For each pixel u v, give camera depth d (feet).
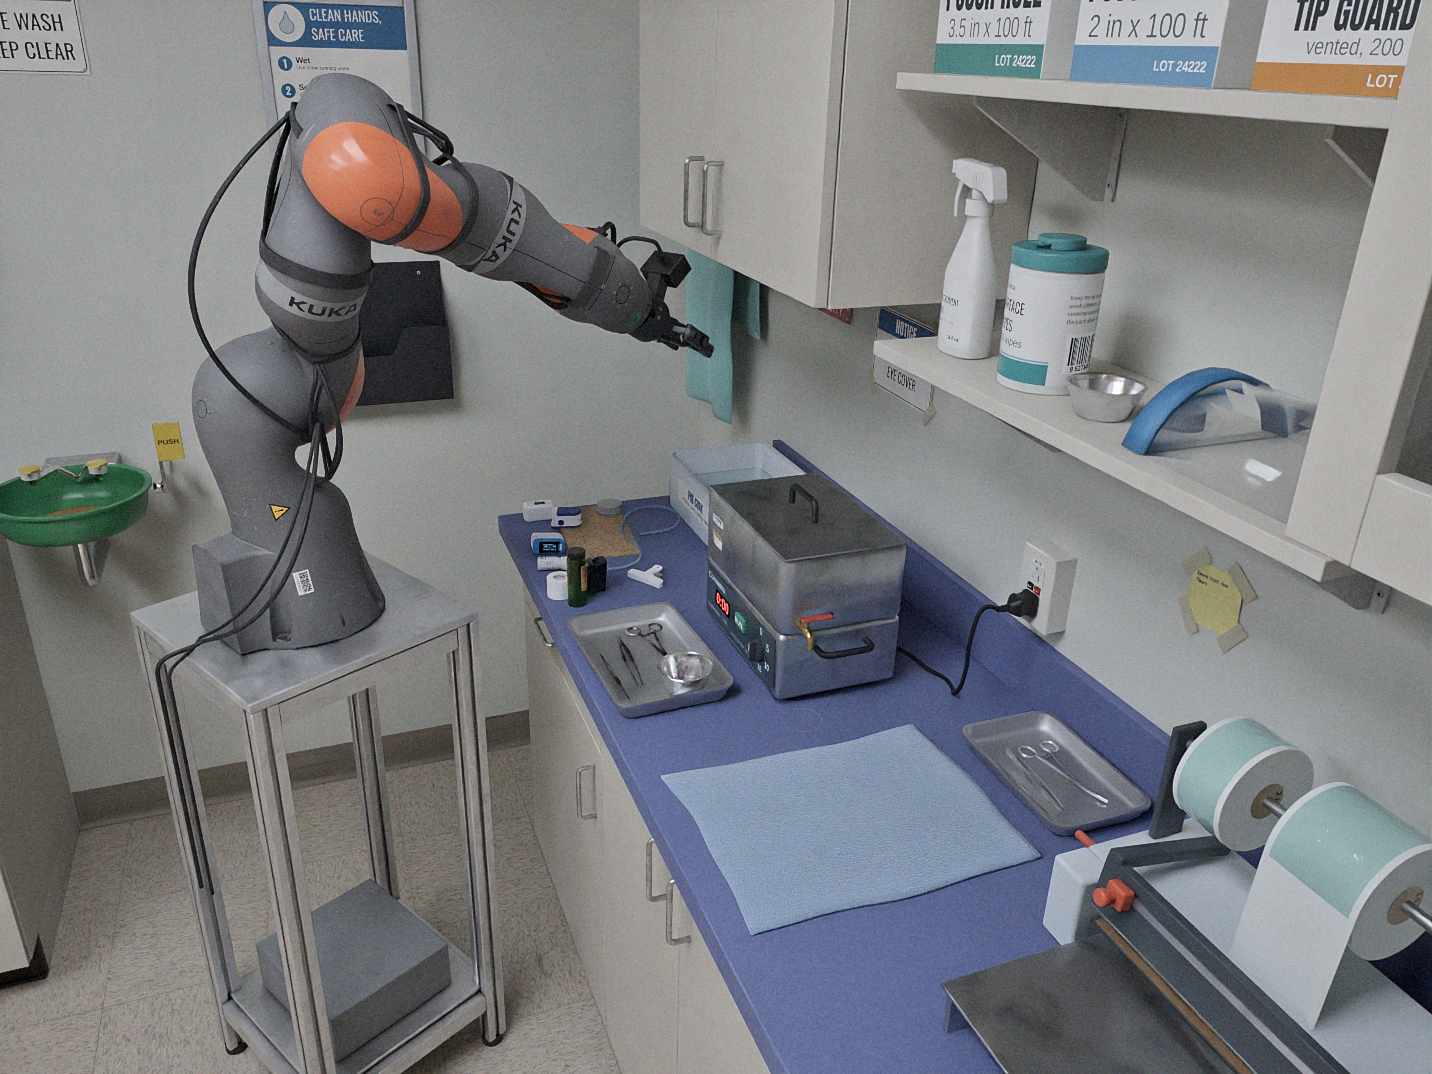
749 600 5.293
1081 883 3.642
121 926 7.715
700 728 4.995
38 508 7.263
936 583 5.910
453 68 7.558
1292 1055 2.941
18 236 7.000
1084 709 4.869
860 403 6.604
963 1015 3.323
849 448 6.809
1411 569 2.267
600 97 7.992
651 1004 5.446
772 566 4.971
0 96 6.689
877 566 5.047
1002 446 5.315
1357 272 2.298
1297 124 3.584
